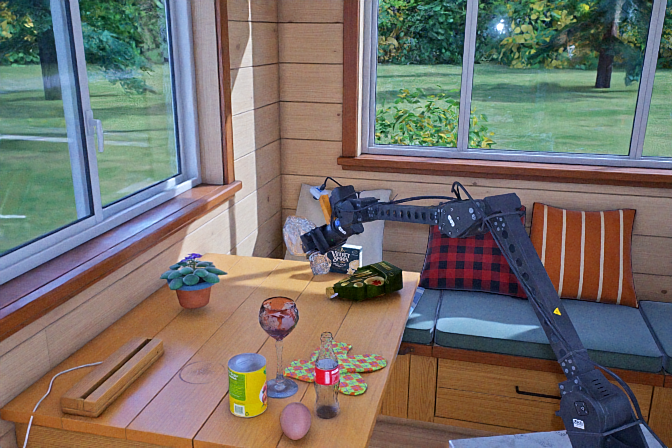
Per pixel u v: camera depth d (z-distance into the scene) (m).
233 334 1.584
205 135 2.226
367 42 2.717
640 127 2.578
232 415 1.253
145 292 1.793
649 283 2.643
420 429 2.450
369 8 2.675
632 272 2.490
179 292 1.657
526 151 2.718
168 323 1.645
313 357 1.460
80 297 1.503
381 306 1.752
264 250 2.754
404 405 2.382
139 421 1.234
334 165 2.824
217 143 2.223
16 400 1.304
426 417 2.374
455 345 2.246
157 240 1.760
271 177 2.770
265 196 2.712
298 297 1.813
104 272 1.521
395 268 1.842
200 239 2.116
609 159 2.620
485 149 2.757
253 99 2.488
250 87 2.448
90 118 1.637
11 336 1.293
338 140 2.787
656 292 2.647
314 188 1.643
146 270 1.789
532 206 2.666
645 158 2.607
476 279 2.513
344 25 2.619
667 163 2.572
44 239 1.511
